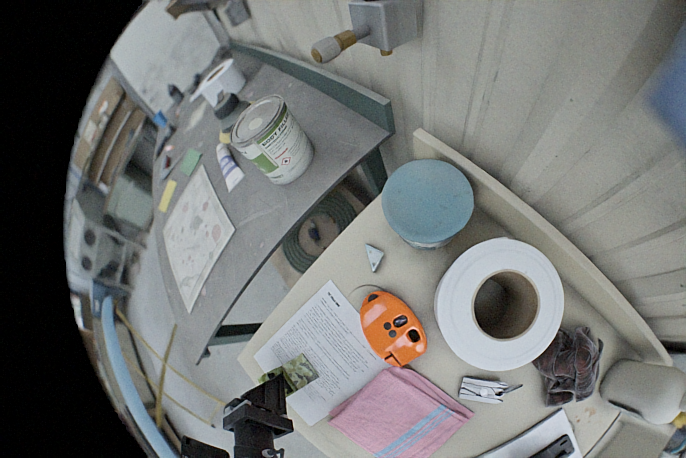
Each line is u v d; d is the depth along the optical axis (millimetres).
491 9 135
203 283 284
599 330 297
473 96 256
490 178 300
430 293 330
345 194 1094
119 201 674
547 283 229
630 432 320
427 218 274
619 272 278
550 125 190
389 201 282
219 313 272
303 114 404
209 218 323
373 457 233
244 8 303
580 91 136
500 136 287
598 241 280
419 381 278
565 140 189
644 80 89
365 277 338
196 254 299
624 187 181
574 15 93
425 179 291
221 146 355
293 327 309
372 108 340
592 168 208
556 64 146
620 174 179
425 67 263
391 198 283
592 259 313
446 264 344
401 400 268
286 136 277
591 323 303
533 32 135
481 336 213
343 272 340
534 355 204
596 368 230
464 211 277
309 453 782
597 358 235
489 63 196
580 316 309
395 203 281
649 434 220
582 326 303
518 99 216
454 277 234
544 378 279
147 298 1015
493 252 242
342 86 341
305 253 985
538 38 137
